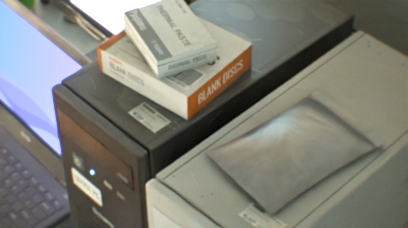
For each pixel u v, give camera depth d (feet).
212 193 3.487
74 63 4.749
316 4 4.328
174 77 3.761
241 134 3.712
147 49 3.754
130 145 3.669
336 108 3.780
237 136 3.704
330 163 3.526
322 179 3.536
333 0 5.038
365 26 4.951
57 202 4.972
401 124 3.750
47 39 4.876
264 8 4.305
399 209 4.019
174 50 3.730
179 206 3.443
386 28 4.838
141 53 3.850
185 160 3.610
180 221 3.465
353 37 4.153
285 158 3.494
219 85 3.847
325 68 3.999
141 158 3.634
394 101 3.849
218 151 3.588
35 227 4.851
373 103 3.840
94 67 4.007
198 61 3.787
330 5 4.323
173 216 3.486
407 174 3.865
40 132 5.115
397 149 3.649
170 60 3.713
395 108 3.818
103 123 3.758
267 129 3.615
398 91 3.893
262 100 3.855
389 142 3.676
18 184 5.065
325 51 4.250
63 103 3.893
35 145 5.185
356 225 3.721
